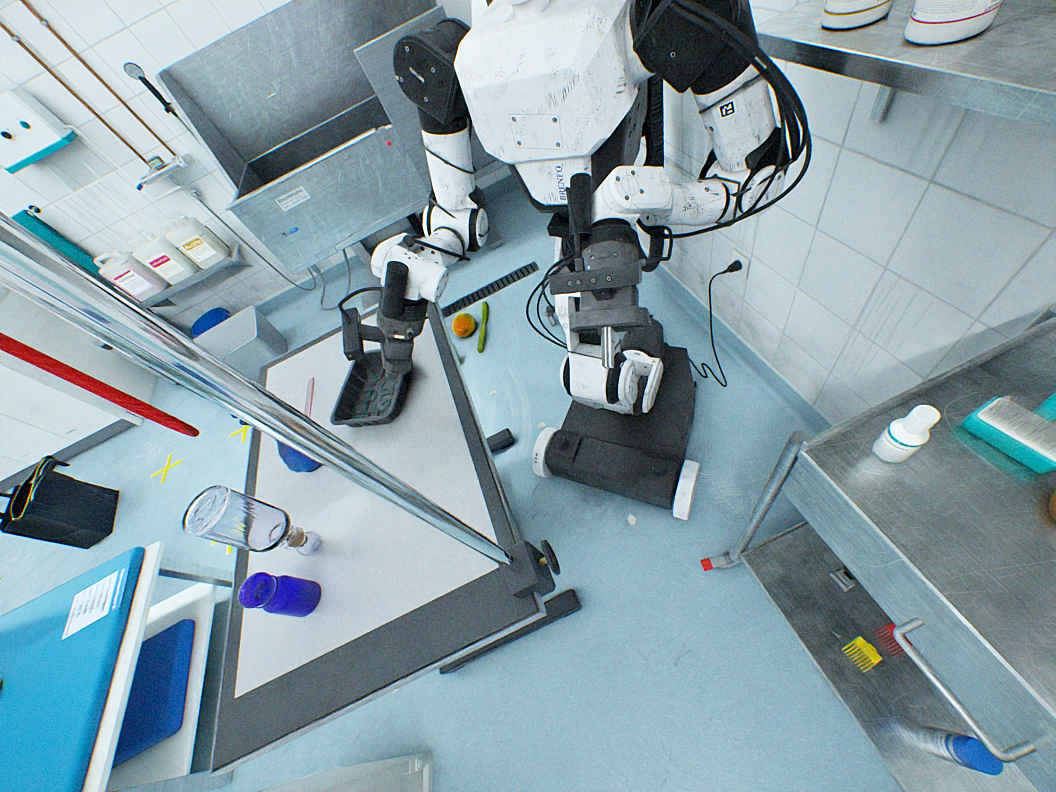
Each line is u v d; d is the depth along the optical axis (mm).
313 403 1070
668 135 1399
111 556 2129
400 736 1283
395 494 344
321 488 897
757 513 846
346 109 2240
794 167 982
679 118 1300
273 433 246
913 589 486
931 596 454
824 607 992
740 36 443
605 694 1187
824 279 1058
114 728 1119
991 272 706
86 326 168
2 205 2137
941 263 774
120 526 2240
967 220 703
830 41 575
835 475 537
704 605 1235
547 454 1454
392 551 759
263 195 1888
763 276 1281
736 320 1552
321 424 1014
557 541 1476
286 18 1918
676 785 1039
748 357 1607
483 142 667
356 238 2174
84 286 163
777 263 1194
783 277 1200
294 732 635
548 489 1600
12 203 2145
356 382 1021
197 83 1969
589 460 1406
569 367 1059
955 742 726
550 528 1510
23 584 2214
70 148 2074
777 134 602
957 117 650
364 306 2464
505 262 2536
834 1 569
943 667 503
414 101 687
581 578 1382
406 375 982
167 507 2211
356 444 940
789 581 1041
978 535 460
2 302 2317
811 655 951
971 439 513
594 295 582
